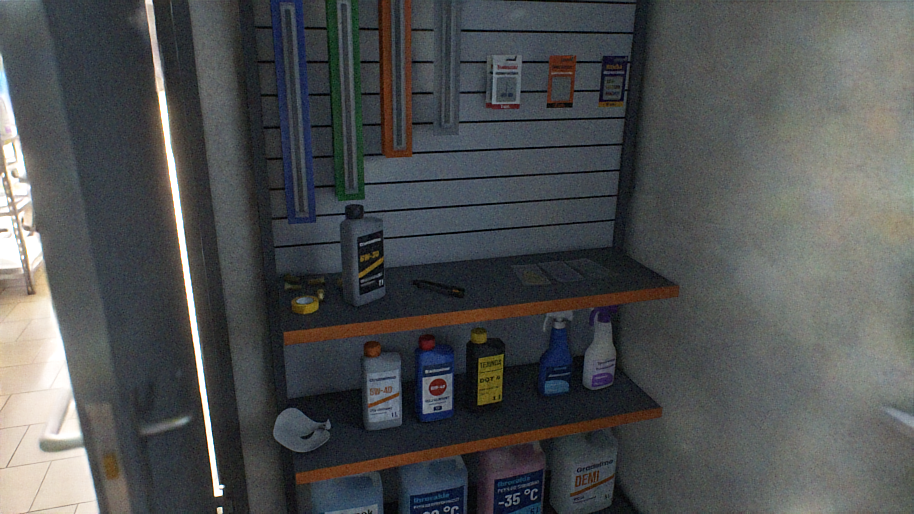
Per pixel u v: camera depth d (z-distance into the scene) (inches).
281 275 64.40
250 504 73.38
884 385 45.17
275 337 65.73
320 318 55.28
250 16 55.45
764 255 55.00
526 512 73.01
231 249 63.31
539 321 75.71
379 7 57.65
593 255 72.12
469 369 65.36
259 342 67.35
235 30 57.12
